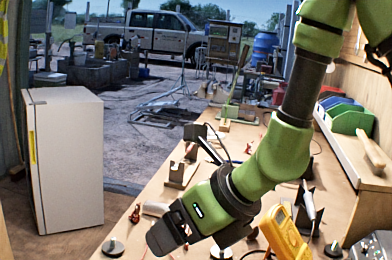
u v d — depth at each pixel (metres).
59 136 1.780
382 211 0.598
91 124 1.868
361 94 1.085
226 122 1.435
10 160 2.631
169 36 10.587
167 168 0.984
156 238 0.376
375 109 0.923
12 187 2.393
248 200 0.347
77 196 1.948
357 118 0.905
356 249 0.567
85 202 1.991
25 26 2.425
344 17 0.251
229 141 1.278
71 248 1.832
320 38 0.264
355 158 0.730
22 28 2.392
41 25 7.809
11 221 1.960
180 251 0.614
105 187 2.633
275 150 0.311
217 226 0.329
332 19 0.252
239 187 0.340
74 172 1.894
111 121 4.386
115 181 2.756
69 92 2.015
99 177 1.996
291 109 0.301
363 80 1.076
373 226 0.611
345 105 0.999
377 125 0.890
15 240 1.778
